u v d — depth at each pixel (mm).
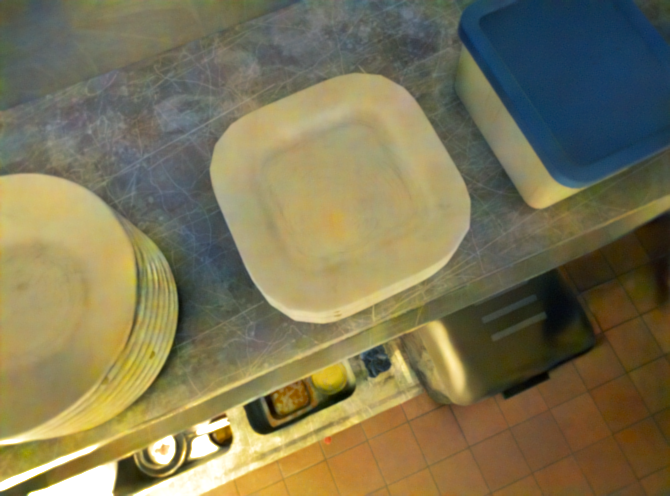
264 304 544
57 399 392
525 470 2179
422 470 2189
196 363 527
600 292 2394
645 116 471
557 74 487
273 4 649
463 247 556
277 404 1793
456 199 497
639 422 2225
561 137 467
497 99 516
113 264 427
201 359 528
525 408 2252
